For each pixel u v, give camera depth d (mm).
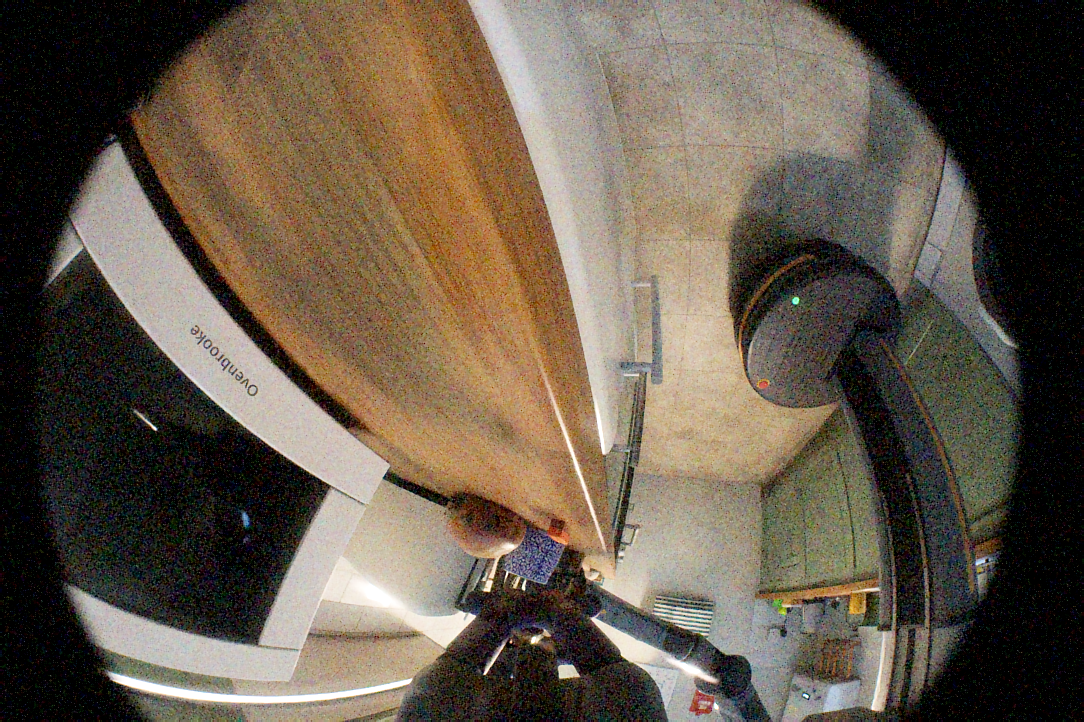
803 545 817
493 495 234
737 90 233
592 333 142
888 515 209
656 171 525
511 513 267
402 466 307
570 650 98
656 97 347
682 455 1627
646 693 55
